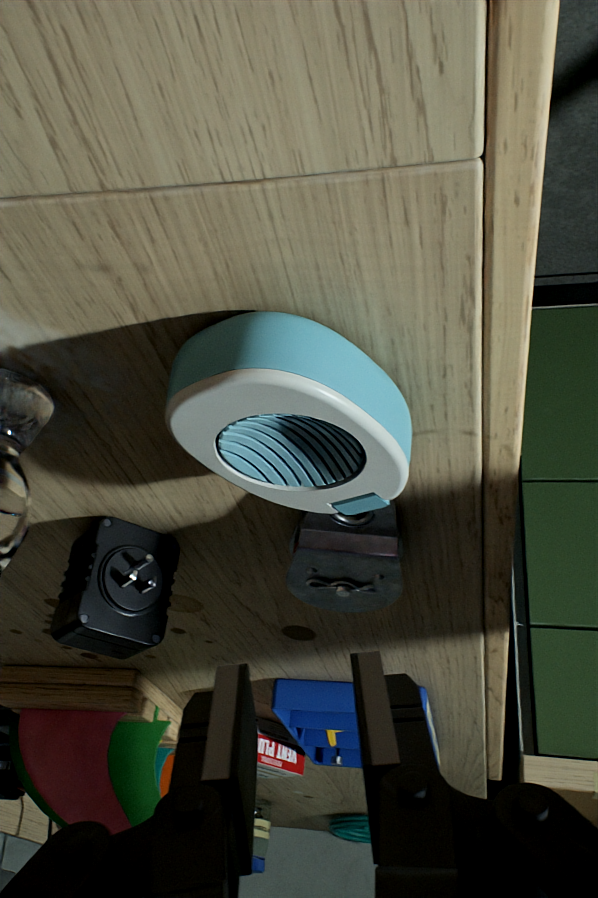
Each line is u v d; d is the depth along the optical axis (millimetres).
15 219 306
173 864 138
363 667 181
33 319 355
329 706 764
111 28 239
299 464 377
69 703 807
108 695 801
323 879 1620
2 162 284
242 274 317
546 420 1353
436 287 312
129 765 833
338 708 761
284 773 941
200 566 573
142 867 144
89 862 140
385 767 154
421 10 225
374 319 332
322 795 1315
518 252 295
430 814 141
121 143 272
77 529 540
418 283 312
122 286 331
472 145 258
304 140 263
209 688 846
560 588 1209
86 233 308
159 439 430
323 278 314
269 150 267
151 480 471
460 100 246
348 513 399
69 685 815
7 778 1035
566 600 1198
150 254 313
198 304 335
